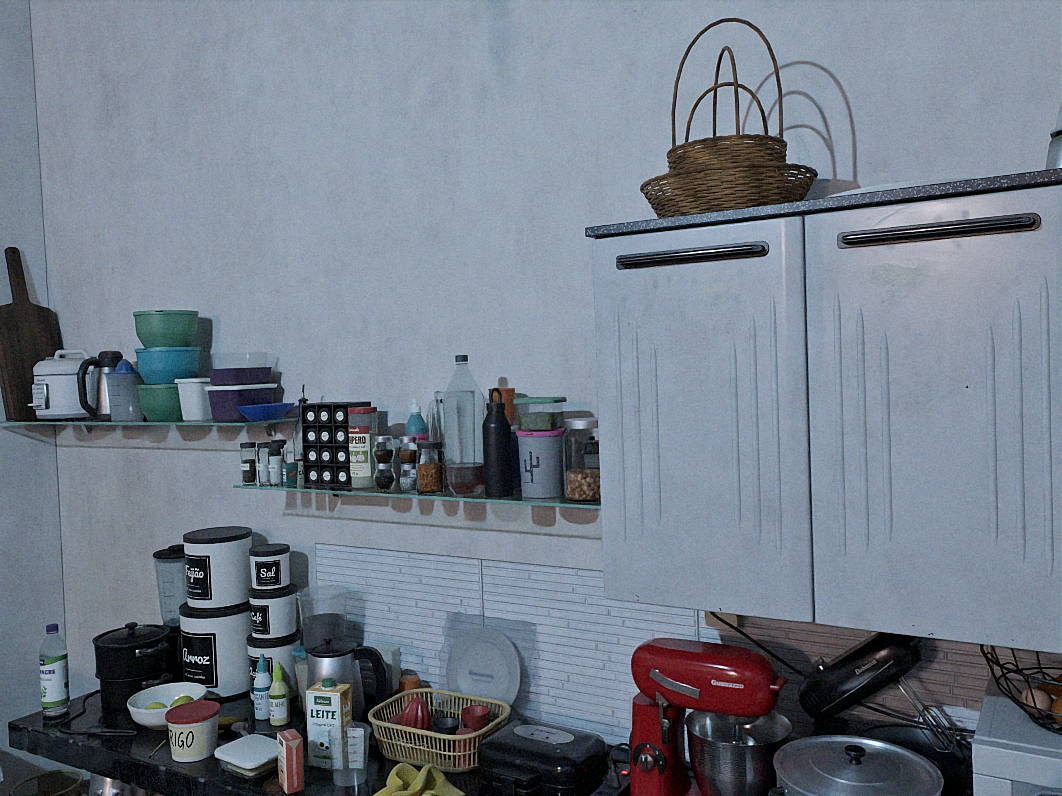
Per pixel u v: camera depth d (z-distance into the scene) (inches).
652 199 68.52
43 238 131.58
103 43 122.75
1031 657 68.90
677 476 63.63
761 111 67.87
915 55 71.26
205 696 103.63
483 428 83.39
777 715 73.08
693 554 63.29
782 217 59.79
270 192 108.16
